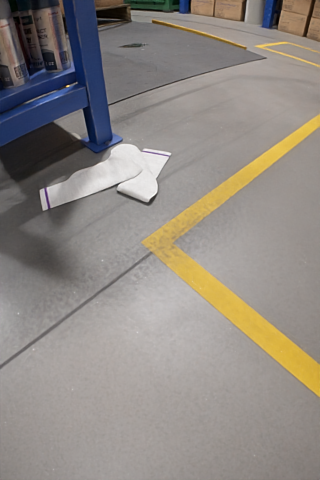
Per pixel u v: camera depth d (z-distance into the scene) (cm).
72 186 56.6
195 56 118.2
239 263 44.2
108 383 32.7
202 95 88.0
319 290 40.4
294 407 29.6
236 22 223.3
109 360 34.7
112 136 67.6
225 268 43.7
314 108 85.3
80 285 42.1
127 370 33.9
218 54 122.8
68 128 74.7
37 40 52.8
